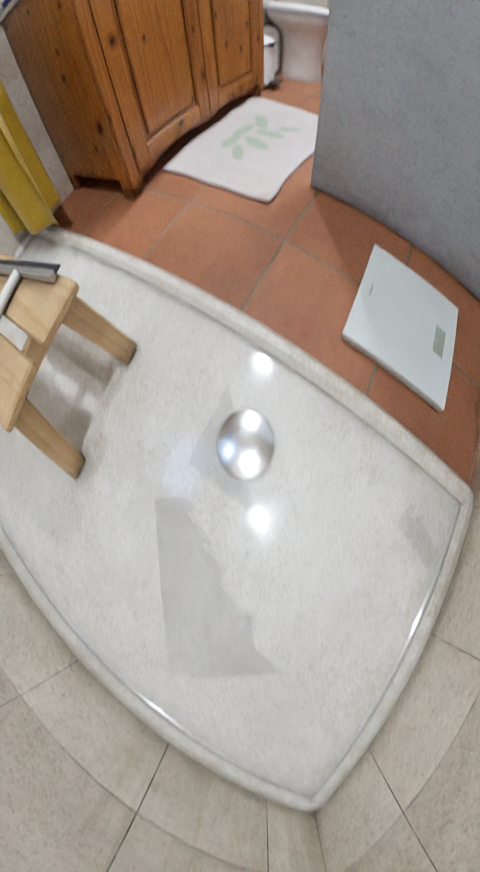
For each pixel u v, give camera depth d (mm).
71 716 320
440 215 525
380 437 542
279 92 904
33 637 401
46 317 329
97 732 333
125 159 590
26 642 373
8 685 257
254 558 511
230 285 650
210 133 799
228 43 531
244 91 802
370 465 534
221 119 841
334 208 700
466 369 592
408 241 675
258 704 454
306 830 317
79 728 311
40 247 712
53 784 178
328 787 382
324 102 454
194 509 532
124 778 280
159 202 731
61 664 409
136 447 558
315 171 657
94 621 492
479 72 146
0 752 148
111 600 501
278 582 501
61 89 355
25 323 332
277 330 622
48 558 518
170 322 609
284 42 765
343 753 416
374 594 487
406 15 143
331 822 315
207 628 489
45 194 541
